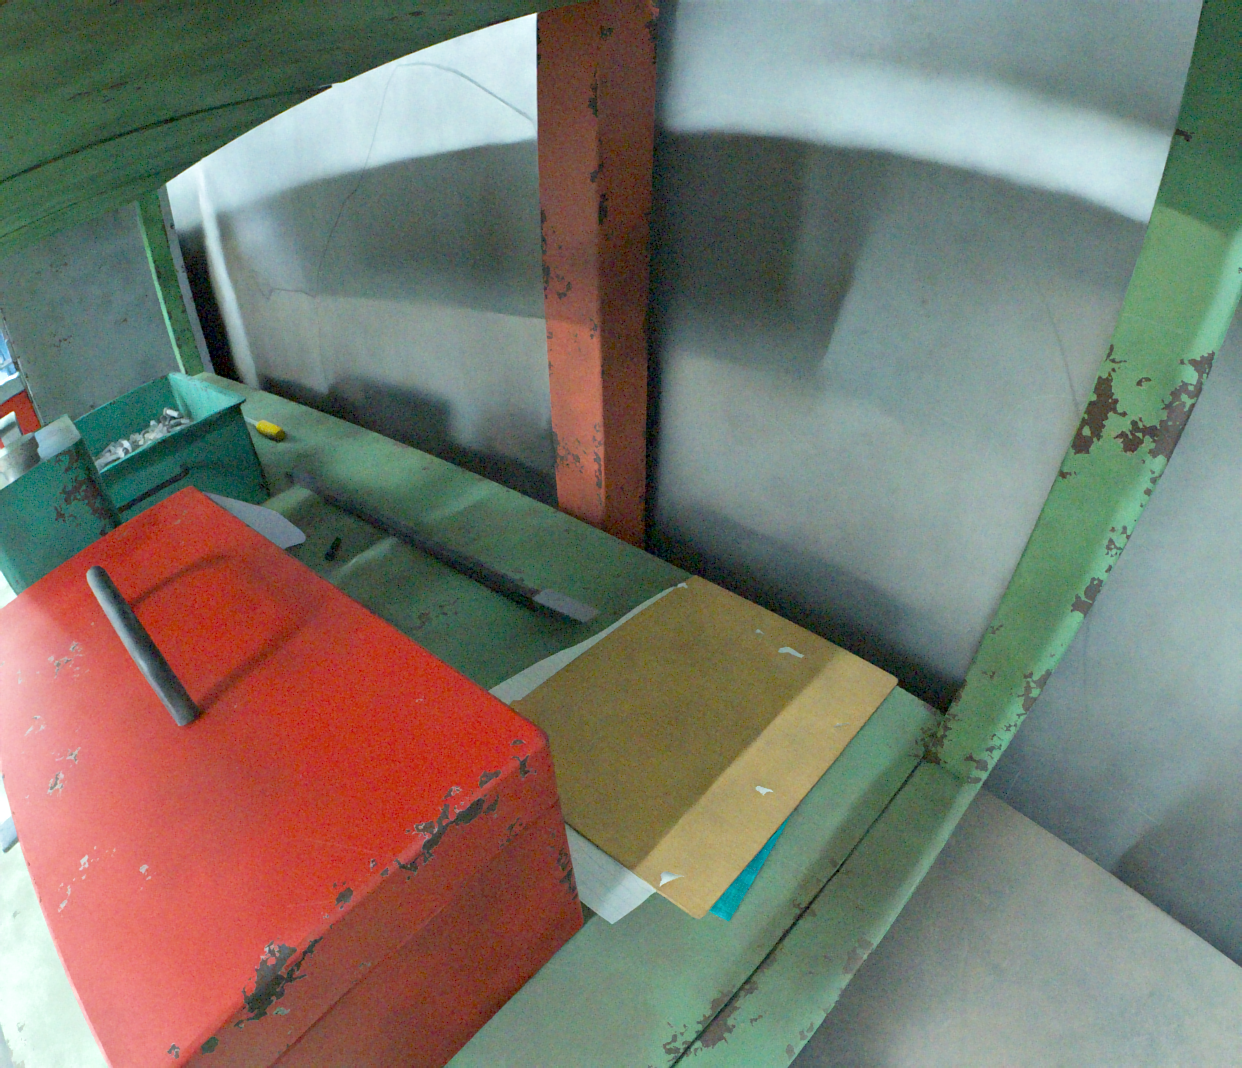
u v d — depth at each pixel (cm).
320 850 20.4
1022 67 22.3
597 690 48.5
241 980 17.3
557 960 36.2
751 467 61.7
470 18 21.0
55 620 28.2
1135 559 42.1
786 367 51.5
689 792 43.1
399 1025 25.7
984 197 31.4
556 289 49.8
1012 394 40.7
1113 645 47.8
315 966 19.1
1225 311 17.6
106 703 24.2
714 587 57.6
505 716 24.4
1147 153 22.1
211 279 110.2
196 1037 16.0
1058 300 33.6
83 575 31.1
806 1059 50.4
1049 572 32.2
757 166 38.9
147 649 21.3
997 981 54.8
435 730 23.8
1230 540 35.7
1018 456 43.7
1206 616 40.4
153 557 31.8
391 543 61.7
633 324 52.9
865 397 48.9
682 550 76.3
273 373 119.2
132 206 79.0
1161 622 43.5
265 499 68.4
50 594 30.0
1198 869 53.4
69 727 23.2
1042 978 55.0
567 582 57.8
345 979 20.9
